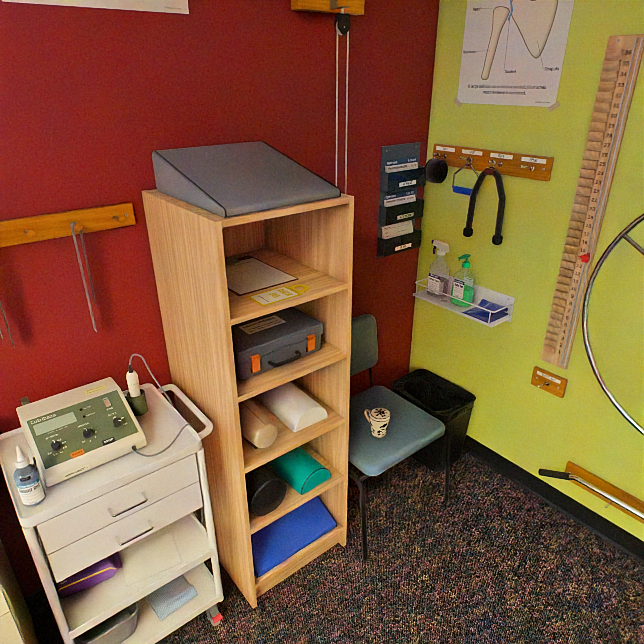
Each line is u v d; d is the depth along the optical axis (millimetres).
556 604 1950
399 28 2055
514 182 2098
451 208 2383
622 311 1902
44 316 1581
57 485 1389
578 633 1849
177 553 1728
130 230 1656
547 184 1992
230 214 1317
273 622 1891
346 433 1928
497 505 2398
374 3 1941
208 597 1837
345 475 2019
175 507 1560
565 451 2264
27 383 1618
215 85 1667
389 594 1991
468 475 2578
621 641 1822
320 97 1934
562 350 2121
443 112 2272
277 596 1985
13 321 1530
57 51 1369
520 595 1984
